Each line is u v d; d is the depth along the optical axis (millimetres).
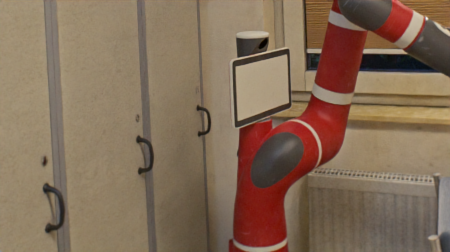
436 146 1956
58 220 1361
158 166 1800
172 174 1882
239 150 1512
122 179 1614
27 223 1266
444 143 1946
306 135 1465
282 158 1419
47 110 1335
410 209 1899
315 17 2188
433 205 1873
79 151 1441
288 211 2151
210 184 2256
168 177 1857
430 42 1338
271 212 1456
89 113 1482
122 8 1634
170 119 1878
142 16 1732
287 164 1421
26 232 1262
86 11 1480
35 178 1293
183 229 1944
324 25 2186
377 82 2111
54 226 1316
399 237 1916
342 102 1559
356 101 2163
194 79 2047
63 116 1388
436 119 1913
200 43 2099
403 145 1993
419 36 1339
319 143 1483
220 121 2228
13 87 1238
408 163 1991
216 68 2222
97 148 1510
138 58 1706
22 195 1254
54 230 1347
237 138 2207
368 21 1349
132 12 1682
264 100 1505
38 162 1303
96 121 1509
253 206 1449
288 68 1594
